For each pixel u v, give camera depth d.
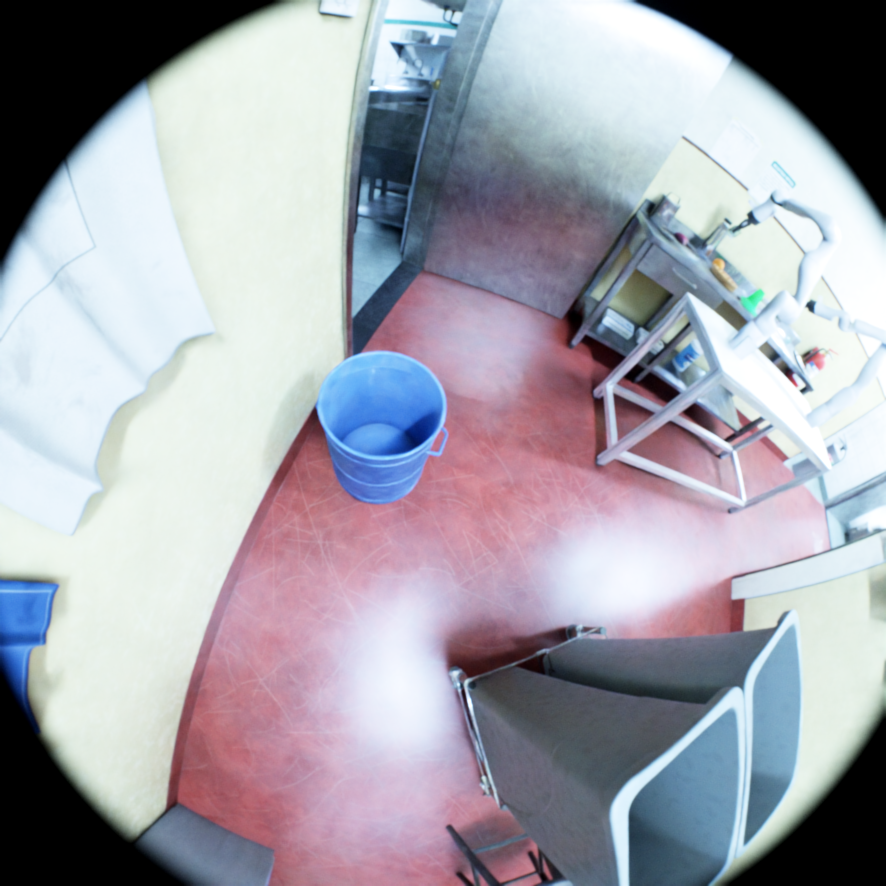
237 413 0.665
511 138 0.972
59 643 0.201
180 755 0.557
